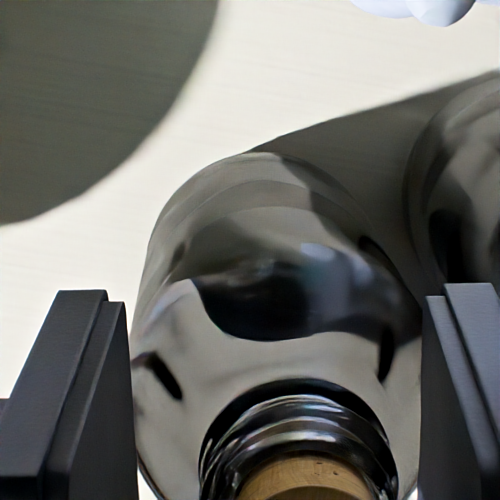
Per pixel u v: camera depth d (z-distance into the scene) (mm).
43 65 186
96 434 103
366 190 194
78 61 186
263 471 104
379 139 192
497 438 92
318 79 189
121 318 120
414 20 187
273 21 186
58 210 193
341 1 185
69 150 190
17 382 101
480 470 89
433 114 191
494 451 90
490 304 114
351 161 192
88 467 98
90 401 100
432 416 116
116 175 191
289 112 190
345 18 186
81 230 194
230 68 188
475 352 104
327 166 192
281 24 186
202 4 185
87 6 184
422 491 126
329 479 99
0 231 193
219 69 187
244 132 190
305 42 187
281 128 190
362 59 188
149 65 187
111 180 192
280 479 100
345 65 188
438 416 112
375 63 188
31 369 103
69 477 90
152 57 187
